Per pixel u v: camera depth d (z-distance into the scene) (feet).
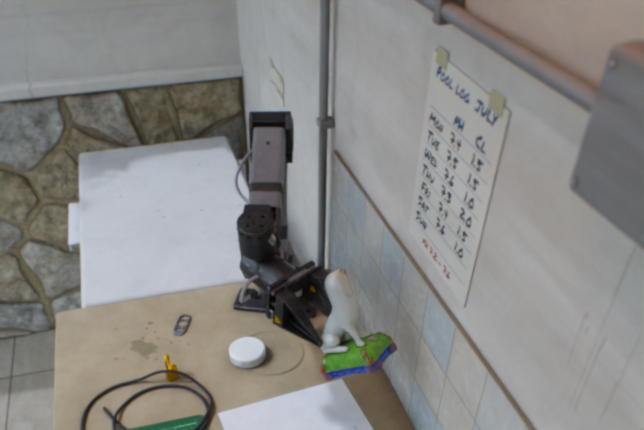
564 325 2.213
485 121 2.449
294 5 4.778
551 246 2.201
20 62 6.860
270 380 4.150
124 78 7.088
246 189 6.423
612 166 1.591
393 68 3.222
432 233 3.113
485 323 2.773
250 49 6.738
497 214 2.508
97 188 6.473
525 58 1.986
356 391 4.066
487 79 2.397
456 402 3.161
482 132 2.486
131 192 6.402
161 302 4.782
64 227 8.137
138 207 6.176
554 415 2.379
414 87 3.025
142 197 6.322
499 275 2.580
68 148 7.531
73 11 6.669
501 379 2.727
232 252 5.571
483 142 2.492
